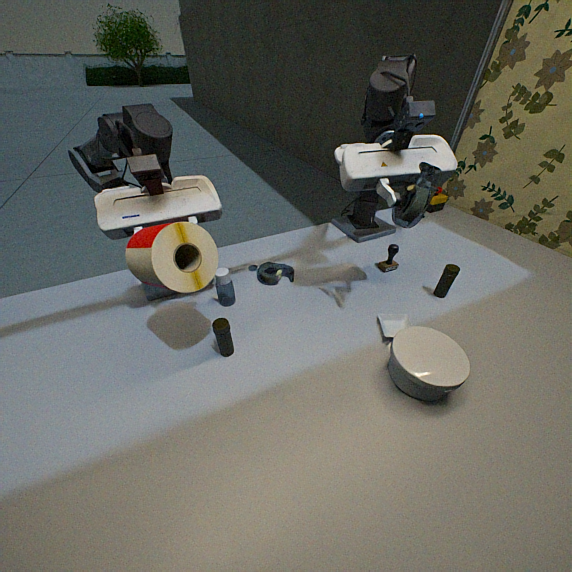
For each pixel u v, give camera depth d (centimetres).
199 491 34.7
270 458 37.6
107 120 44.7
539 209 80.0
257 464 37.1
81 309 60.7
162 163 47.1
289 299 63.1
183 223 36.0
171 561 29.8
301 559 29.9
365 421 41.5
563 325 56.6
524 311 59.8
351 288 66.1
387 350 51.8
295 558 30.0
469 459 37.5
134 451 38.3
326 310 60.2
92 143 56.0
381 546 30.7
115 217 42.7
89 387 46.0
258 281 68.3
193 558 30.0
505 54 77.1
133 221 43.1
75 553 30.4
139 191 44.9
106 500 34.0
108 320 58.0
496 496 34.3
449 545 30.8
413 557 30.0
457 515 32.8
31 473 36.3
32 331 55.7
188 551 30.5
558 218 76.7
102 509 33.4
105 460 37.5
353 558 30.0
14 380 47.0
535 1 68.8
